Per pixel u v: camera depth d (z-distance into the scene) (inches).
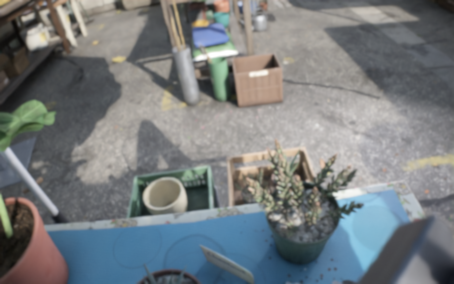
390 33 104.37
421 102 69.24
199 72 80.83
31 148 76.74
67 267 15.59
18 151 76.67
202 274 14.82
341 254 14.51
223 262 14.12
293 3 145.89
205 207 43.39
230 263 13.60
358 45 98.27
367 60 89.12
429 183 50.39
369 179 53.65
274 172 12.71
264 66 79.48
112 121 81.50
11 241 12.22
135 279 15.00
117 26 158.13
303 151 42.24
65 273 14.95
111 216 55.51
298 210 12.37
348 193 17.46
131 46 127.18
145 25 149.55
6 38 128.63
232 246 15.86
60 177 66.31
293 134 66.60
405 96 72.03
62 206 59.06
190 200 44.79
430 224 3.36
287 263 14.64
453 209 45.20
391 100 71.47
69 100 96.28
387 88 75.82
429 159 54.77
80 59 126.33
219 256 13.77
